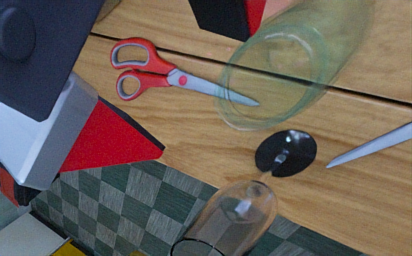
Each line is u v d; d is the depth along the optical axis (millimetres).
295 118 272
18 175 65
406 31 197
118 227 2074
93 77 413
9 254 2643
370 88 226
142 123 402
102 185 1889
